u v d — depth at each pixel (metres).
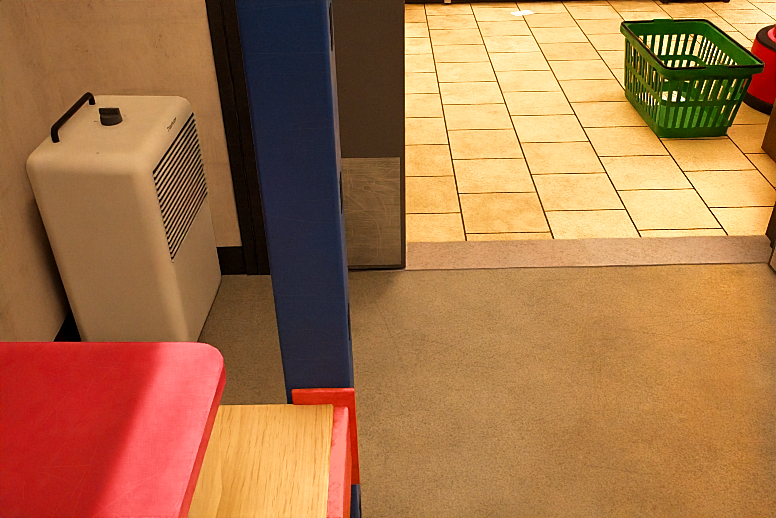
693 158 2.249
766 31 2.548
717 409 1.406
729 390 1.447
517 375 1.489
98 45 1.472
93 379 0.402
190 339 1.498
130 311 1.427
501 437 1.357
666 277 1.753
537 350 1.549
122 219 1.310
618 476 1.281
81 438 0.367
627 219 1.968
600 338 1.577
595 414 1.400
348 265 1.778
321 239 0.446
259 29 0.376
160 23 1.450
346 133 1.587
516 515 1.219
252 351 1.558
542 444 1.342
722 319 1.624
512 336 1.586
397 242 1.742
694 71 2.198
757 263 1.795
